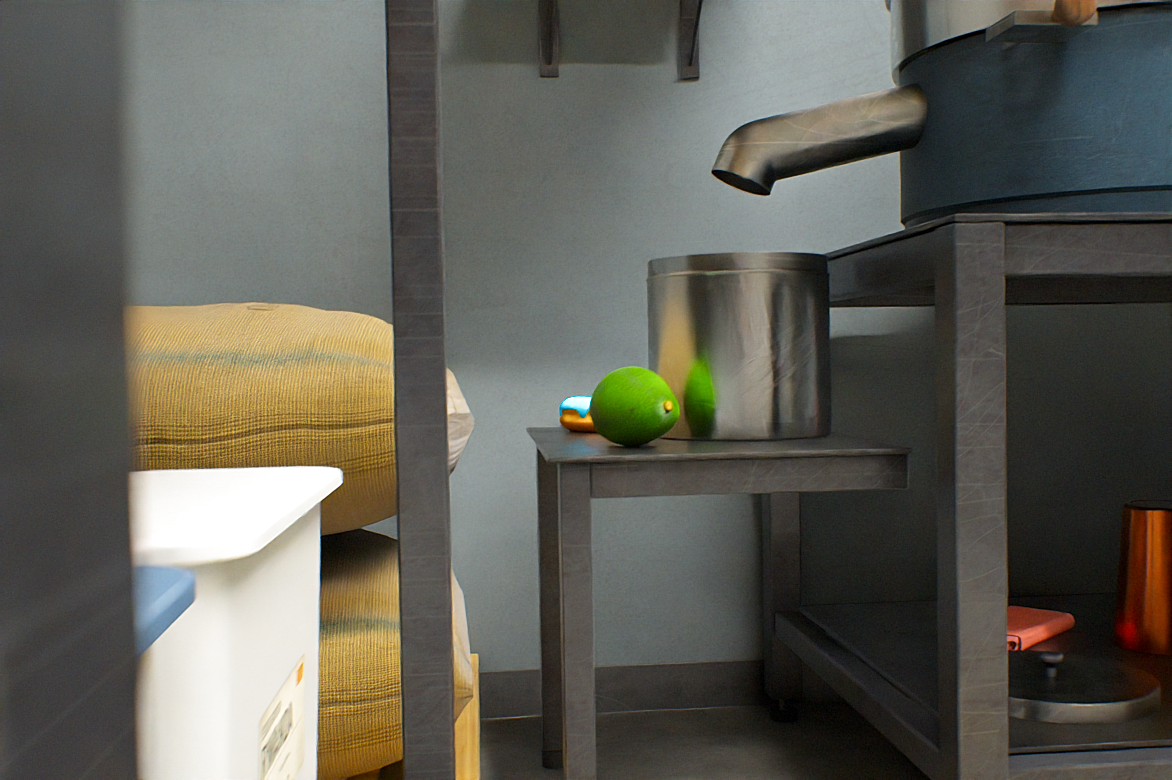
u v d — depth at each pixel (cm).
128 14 141.1
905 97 111.2
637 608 149.2
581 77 146.6
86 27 7.6
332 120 143.8
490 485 146.9
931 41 108.6
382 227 144.7
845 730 140.3
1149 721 96.9
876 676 113.6
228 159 142.7
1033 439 153.7
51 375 6.9
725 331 104.4
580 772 93.3
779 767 128.2
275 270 143.6
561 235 146.9
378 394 91.3
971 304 86.1
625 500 148.7
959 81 106.5
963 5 104.9
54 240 7.0
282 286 143.8
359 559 104.2
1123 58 97.5
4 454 6.2
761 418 104.4
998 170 103.5
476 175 145.7
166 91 141.8
